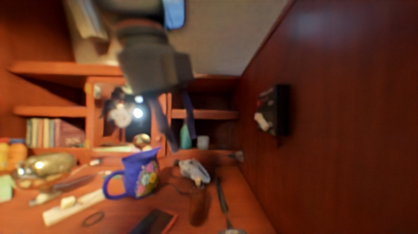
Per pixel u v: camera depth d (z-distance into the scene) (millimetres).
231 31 506
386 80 86
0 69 475
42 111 512
